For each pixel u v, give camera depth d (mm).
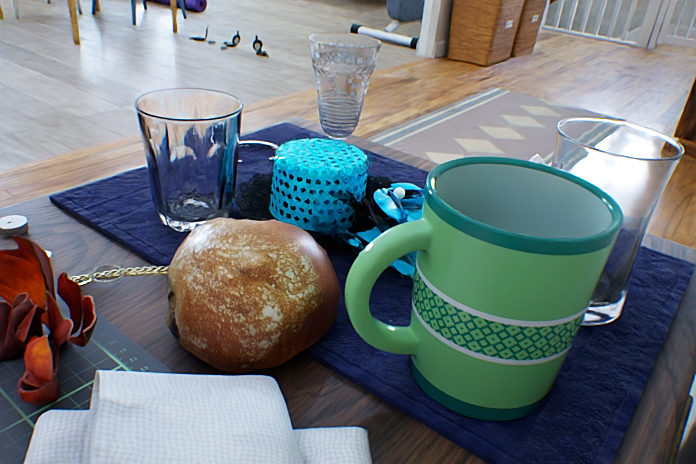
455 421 290
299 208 427
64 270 382
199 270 299
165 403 232
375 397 306
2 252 313
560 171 299
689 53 4346
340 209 429
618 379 328
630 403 312
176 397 238
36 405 279
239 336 289
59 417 253
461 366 276
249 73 2820
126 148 1891
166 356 320
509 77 3196
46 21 3462
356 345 334
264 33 3686
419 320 290
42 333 301
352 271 272
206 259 301
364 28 3812
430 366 291
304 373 317
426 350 290
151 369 306
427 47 3451
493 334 259
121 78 2570
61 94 2311
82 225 434
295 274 305
